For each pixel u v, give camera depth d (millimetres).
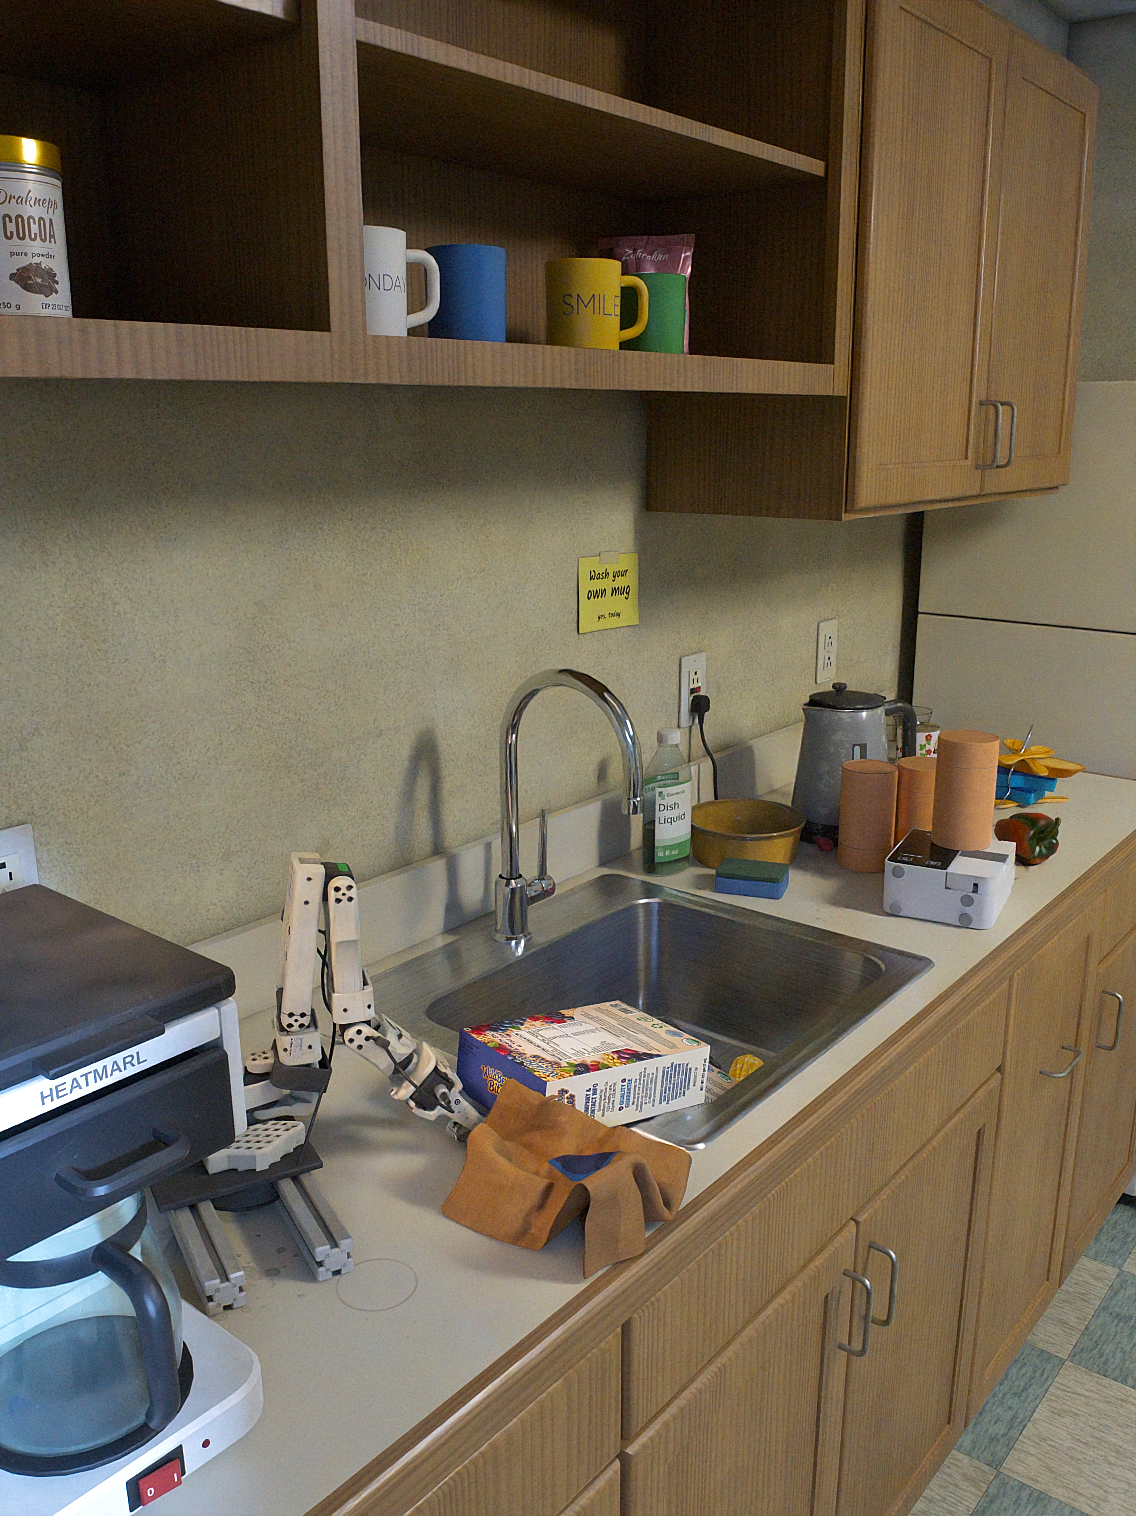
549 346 1168
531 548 1677
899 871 1652
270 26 934
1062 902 1722
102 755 1233
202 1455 777
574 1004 1648
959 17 1660
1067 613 2371
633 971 1742
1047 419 2159
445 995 1457
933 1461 1722
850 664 2457
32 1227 662
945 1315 1674
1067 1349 2147
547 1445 944
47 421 1135
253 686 1362
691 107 1659
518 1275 973
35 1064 654
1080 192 2112
